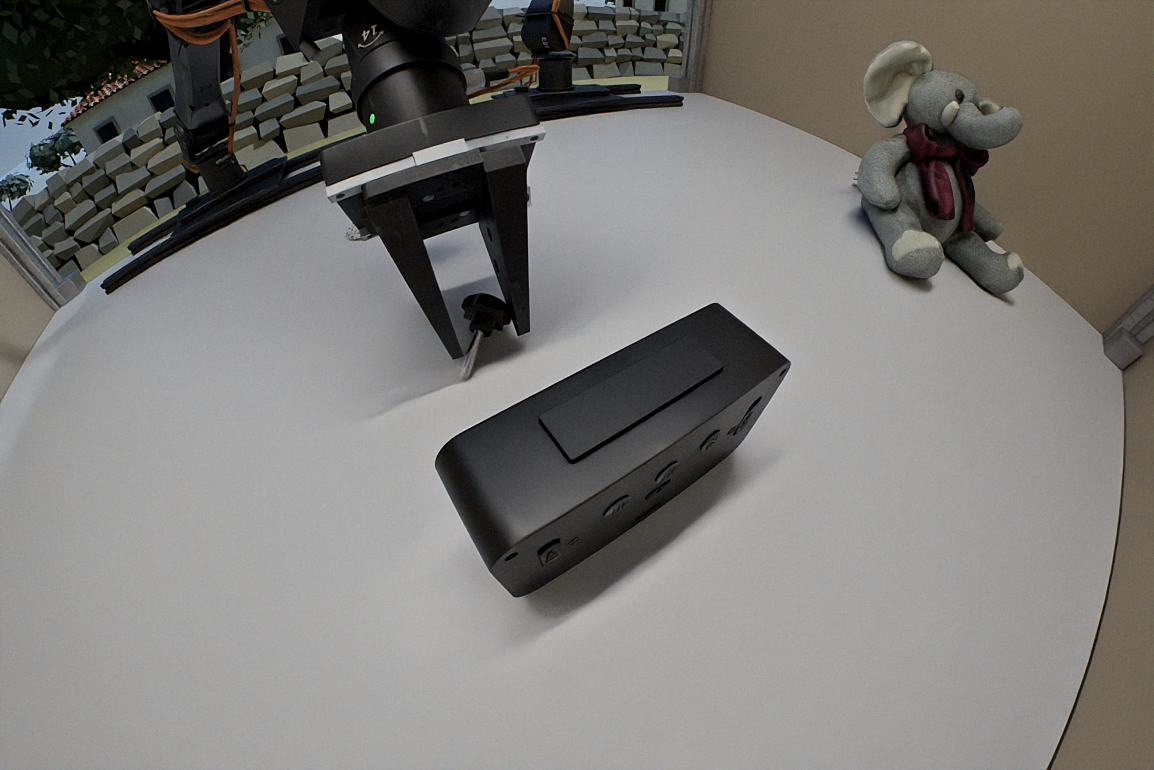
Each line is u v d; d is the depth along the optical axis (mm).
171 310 301
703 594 145
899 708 102
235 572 151
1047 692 81
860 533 153
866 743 97
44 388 252
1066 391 191
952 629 116
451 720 119
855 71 425
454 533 166
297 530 166
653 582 150
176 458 192
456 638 139
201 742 99
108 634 120
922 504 156
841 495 165
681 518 166
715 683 123
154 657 119
